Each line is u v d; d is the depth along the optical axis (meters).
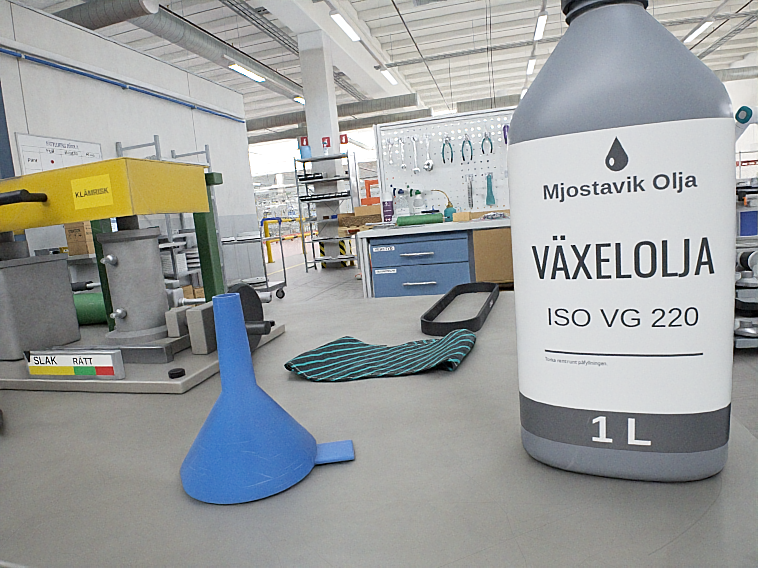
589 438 0.233
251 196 7.395
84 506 0.252
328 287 6.747
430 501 0.233
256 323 0.476
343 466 0.274
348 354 0.475
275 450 0.257
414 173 2.819
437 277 2.387
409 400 0.362
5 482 0.283
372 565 0.192
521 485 0.238
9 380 0.473
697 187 0.198
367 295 2.487
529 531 0.203
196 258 5.358
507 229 4.941
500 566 0.185
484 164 2.755
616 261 0.214
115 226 4.480
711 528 0.190
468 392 0.367
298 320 0.695
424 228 2.335
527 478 0.244
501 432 0.297
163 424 0.357
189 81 5.967
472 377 0.398
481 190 2.784
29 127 3.794
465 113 2.726
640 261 0.210
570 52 0.216
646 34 0.203
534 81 0.231
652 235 0.206
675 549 0.181
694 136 0.195
